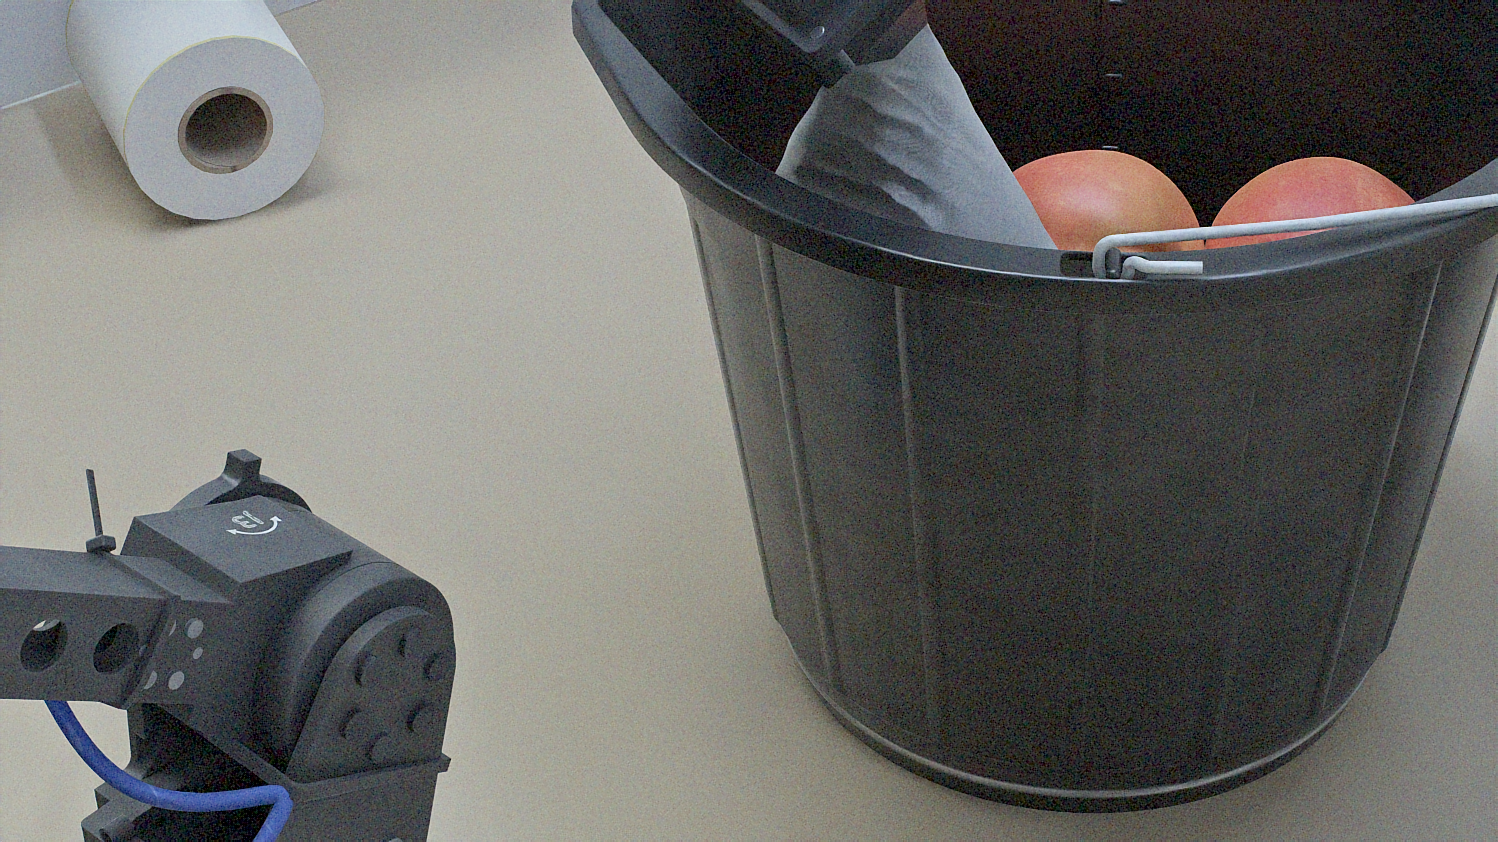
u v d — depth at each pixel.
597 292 1.409
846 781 1.153
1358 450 1.032
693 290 1.409
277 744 0.947
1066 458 1.005
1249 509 1.026
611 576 1.250
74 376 1.368
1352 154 1.199
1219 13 1.212
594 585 1.246
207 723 0.934
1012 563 1.044
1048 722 1.094
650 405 1.340
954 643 1.081
